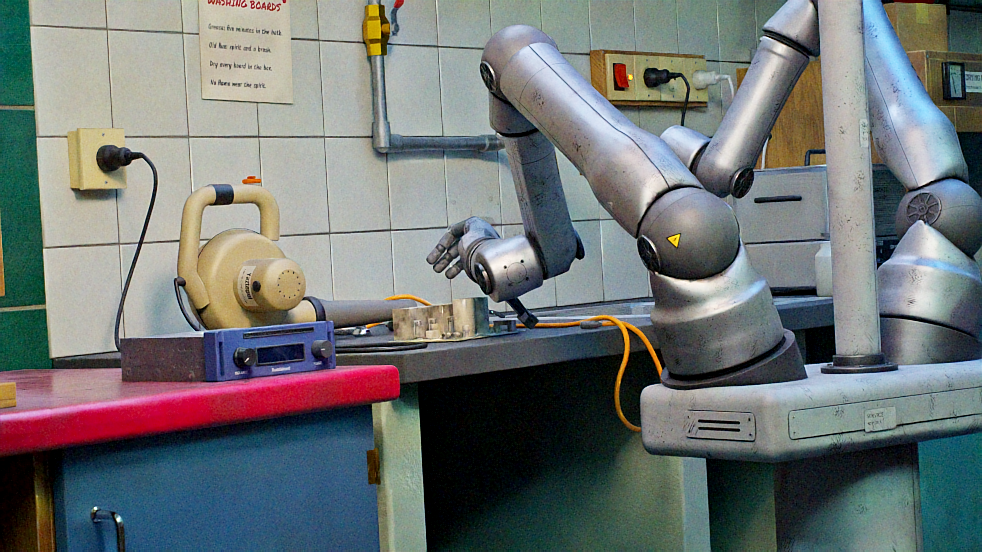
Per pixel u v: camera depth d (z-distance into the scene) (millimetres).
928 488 3910
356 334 3320
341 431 2663
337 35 3628
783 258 4017
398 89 3746
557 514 3459
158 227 3297
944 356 2732
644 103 4285
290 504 2588
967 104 4503
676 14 4441
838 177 2652
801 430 2477
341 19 3637
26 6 3116
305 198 3554
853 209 2647
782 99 3036
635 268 4293
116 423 2334
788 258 4012
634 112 4307
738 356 2545
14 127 3092
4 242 3071
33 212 3113
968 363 2704
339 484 2657
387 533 2794
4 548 2344
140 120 3275
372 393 2660
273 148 3499
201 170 3371
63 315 3145
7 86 3084
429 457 3600
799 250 3998
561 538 3456
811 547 2638
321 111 3591
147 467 2411
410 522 2819
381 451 2793
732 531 3988
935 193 2801
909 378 2592
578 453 3431
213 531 2488
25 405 2333
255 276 3058
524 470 3492
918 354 2730
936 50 4524
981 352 2774
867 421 2539
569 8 4147
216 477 2494
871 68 2919
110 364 3059
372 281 3677
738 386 2534
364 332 3320
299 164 3545
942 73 4412
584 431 3422
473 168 3901
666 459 3338
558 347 3014
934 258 2774
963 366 2664
